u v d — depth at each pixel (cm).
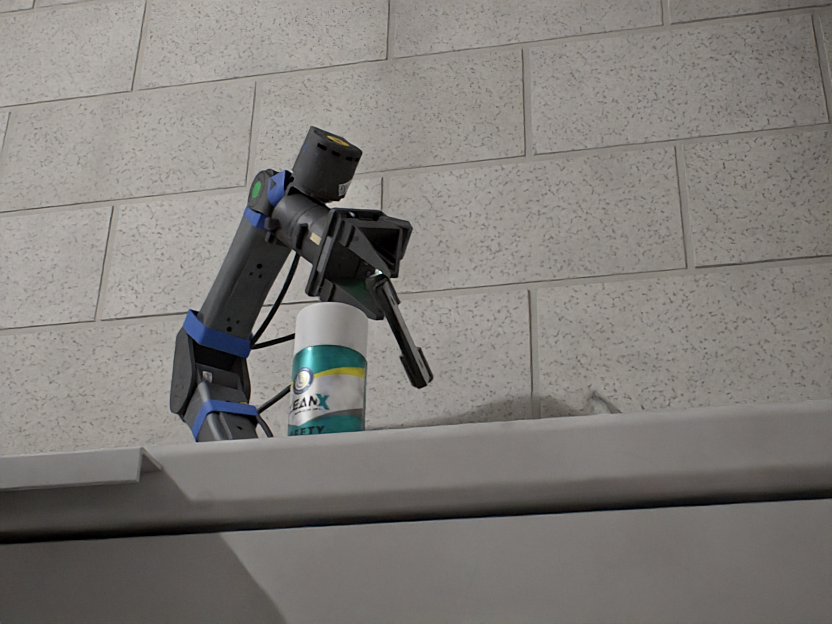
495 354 161.0
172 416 166.4
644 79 177.0
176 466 81.1
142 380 170.1
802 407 74.7
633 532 73.4
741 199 164.4
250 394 150.9
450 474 77.0
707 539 72.3
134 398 169.0
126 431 166.7
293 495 78.6
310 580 76.0
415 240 171.9
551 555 73.7
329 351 101.9
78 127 194.5
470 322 163.9
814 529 71.4
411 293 168.2
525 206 170.9
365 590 75.0
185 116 191.1
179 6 202.7
